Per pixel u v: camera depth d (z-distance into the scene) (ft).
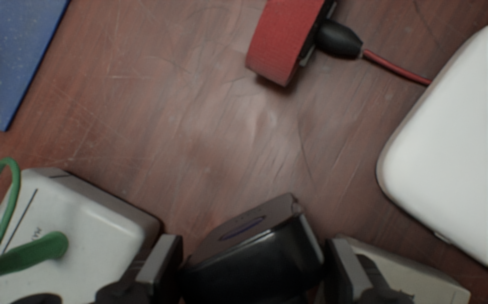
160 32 0.714
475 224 0.593
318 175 0.689
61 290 0.616
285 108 0.695
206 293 0.416
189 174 0.709
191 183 0.709
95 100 0.724
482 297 0.667
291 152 0.694
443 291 0.579
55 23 0.721
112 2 0.722
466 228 0.595
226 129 0.704
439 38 0.673
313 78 0.690
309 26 0.539
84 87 0.726
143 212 0.688
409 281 0.582
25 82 0.725
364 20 0.683
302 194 0.692
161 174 0.714
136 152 0.718
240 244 0.416
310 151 0.691
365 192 0.683
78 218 0.614
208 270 0.415
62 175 0.673
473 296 0.668
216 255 0.419
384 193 0.680
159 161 0.714
